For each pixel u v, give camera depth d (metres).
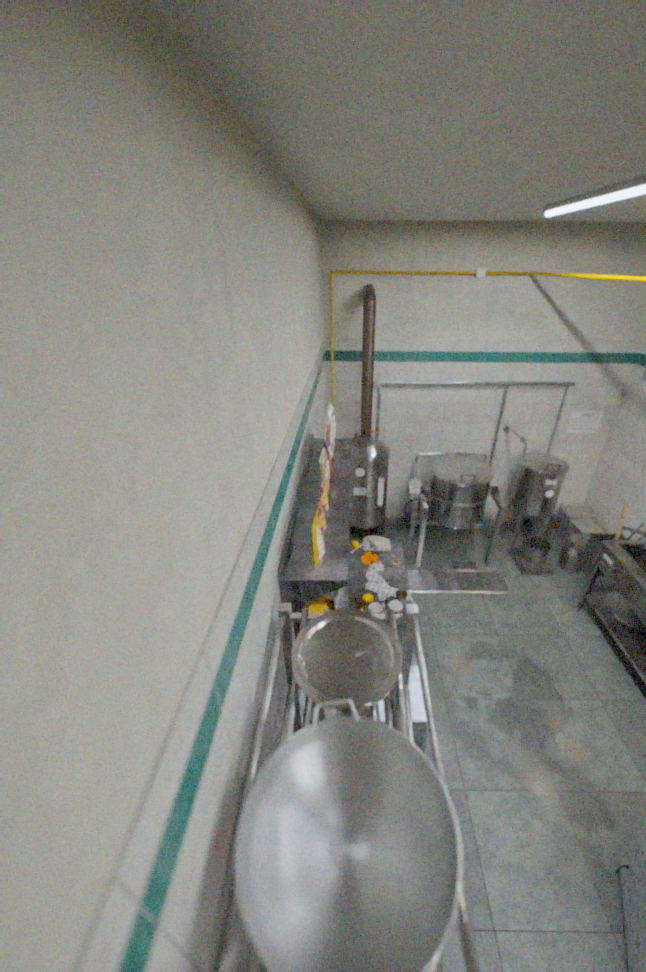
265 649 1.195
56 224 0.345
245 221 0.946
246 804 0.730
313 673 1.066
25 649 0.317
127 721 0.464
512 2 0.506
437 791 0.764
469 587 3.703
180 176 0.591
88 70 0.385
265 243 1.163
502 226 3.077
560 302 3.356
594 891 1.913
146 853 0.501
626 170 1.397
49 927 0.345
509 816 2.171
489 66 0.670
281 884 0.689
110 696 0.430
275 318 1.323
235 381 0.878
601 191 1.715
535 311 3.394
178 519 0.595
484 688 2.825
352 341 3.532
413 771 0.812
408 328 3.475
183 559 0.614
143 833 0.493
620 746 2.491
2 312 0.293
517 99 0.803
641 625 3.049
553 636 3.224
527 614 3.425
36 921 0.331
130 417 0.464
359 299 3.357
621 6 0.512
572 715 2.660
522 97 0.793
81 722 0.384
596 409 3.845
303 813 0.791
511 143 1.095
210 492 0.729
